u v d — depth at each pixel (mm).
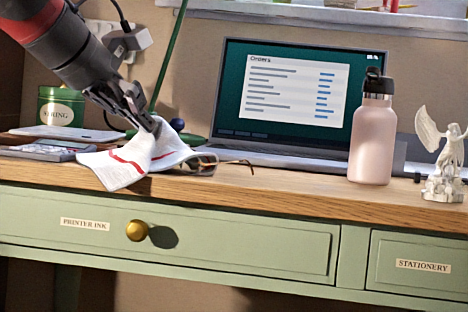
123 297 2180
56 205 1392
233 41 1890
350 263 1331
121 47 1334
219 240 1357
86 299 2195
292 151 1806
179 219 1364
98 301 2191
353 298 1334
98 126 2162
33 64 2177
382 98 1494
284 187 1345
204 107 2121
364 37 2055
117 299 2183
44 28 1228
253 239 1349
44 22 1225
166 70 2129
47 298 2210
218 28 2104
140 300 2174
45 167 1351
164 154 1418
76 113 1902
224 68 1879
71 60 1271
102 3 2141
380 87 1490
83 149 1482
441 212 1268
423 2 2141
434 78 2037
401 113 2053
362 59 1849
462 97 2031
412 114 2050
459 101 2032
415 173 1588
